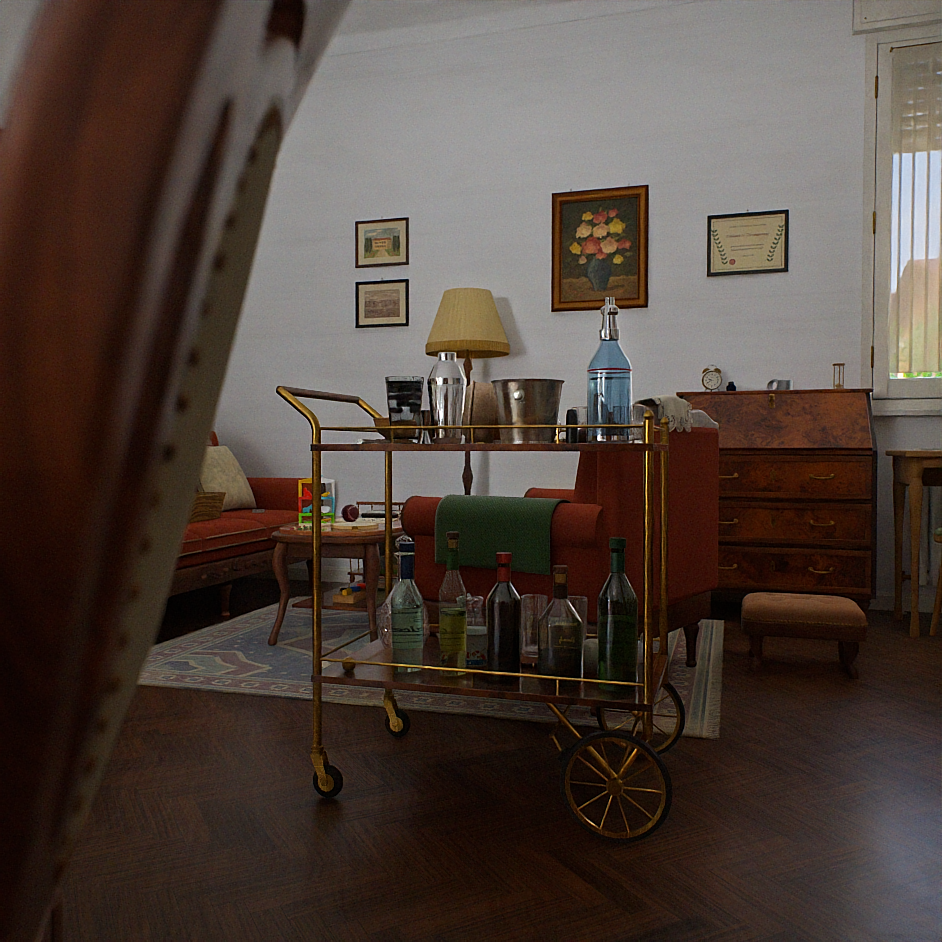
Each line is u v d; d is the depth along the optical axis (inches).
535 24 177.12
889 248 158.82
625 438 68.59
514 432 70.88
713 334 168.13
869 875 60.85
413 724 93.40
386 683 71.85
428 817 70.01
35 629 8.07
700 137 168.14
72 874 60.99
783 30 163.39
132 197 7.81
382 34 186.01
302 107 193.09
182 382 11.17
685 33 168.60
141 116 7.89
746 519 149.40
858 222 160.21
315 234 192.80
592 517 92.37
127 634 11.41
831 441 146.15
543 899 57.41
